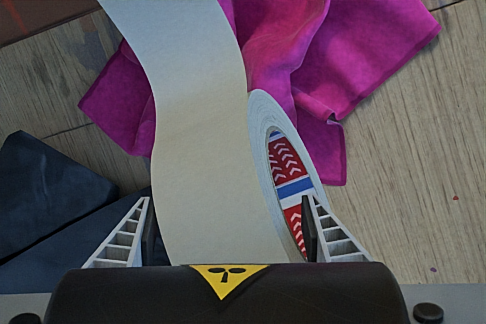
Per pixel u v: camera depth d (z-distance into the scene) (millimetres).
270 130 279
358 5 479
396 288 125
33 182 569
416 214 521
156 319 120
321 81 513
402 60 488
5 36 337
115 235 237
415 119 500
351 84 500
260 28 516
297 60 478
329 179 535
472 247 513
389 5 469
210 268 132
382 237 535
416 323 153
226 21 278
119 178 605
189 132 267
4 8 332
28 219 571
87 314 121
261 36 506
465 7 467
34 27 330
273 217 243
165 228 251
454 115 490
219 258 246
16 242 572
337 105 514
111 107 572
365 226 538
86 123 600
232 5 511
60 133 614
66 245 574
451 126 493
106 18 563
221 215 245
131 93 565
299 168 309
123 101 569
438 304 160
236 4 516
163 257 595
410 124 502
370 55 494
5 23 334
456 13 470
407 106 499
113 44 568
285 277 129
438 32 470
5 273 561
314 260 241
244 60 507
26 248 575
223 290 124
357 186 530
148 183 596
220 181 247
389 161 516
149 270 133
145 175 594
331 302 122
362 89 500
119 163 600
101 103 573
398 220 527
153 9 276
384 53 489
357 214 537
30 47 596
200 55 284
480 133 488
